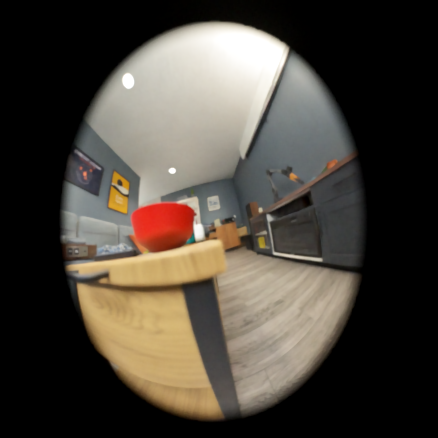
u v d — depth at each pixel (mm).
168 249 179
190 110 1131
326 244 350
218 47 400
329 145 354
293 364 107
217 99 1049
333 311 136
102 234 608
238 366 187
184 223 186
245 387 113
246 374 151
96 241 513
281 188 1220
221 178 3434
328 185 300
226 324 418
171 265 73
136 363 57
